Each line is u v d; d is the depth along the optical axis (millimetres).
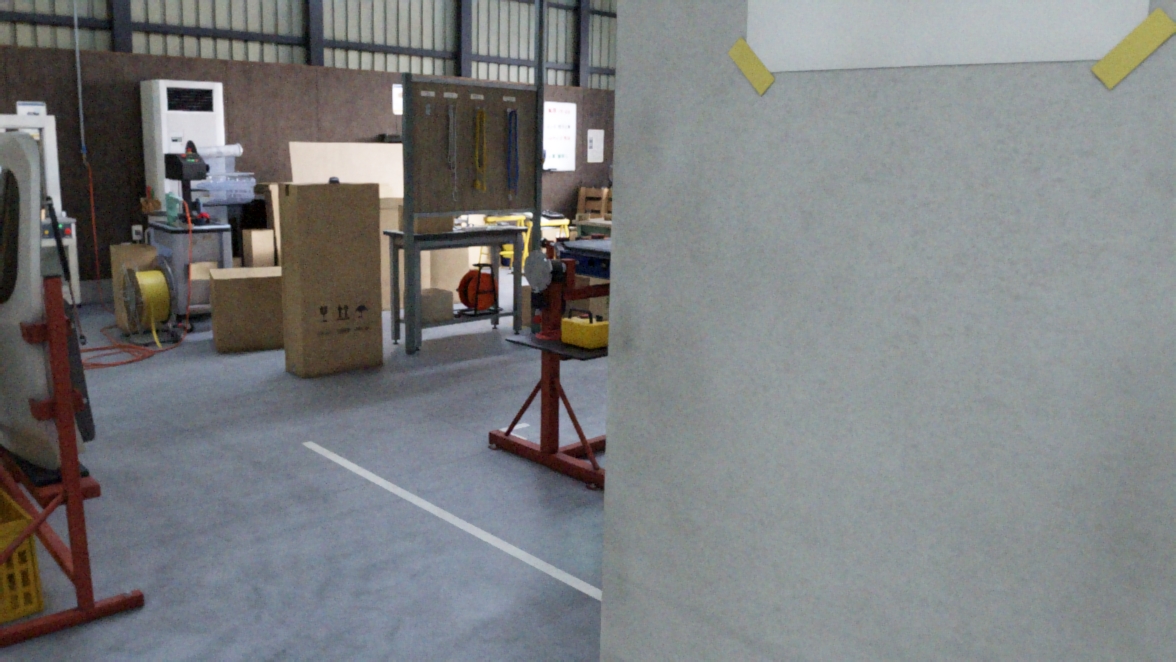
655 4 789
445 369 5629
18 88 6931
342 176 8265
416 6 9520
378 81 9183
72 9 7253
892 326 664
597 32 11402
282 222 5294
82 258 7471
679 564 850
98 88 7348
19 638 2422
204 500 3473
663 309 826
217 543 3101
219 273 6086
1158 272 532
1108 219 548
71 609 2541
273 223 7670
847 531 713
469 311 6619
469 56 9934
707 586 828
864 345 683
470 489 3668
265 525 3263
